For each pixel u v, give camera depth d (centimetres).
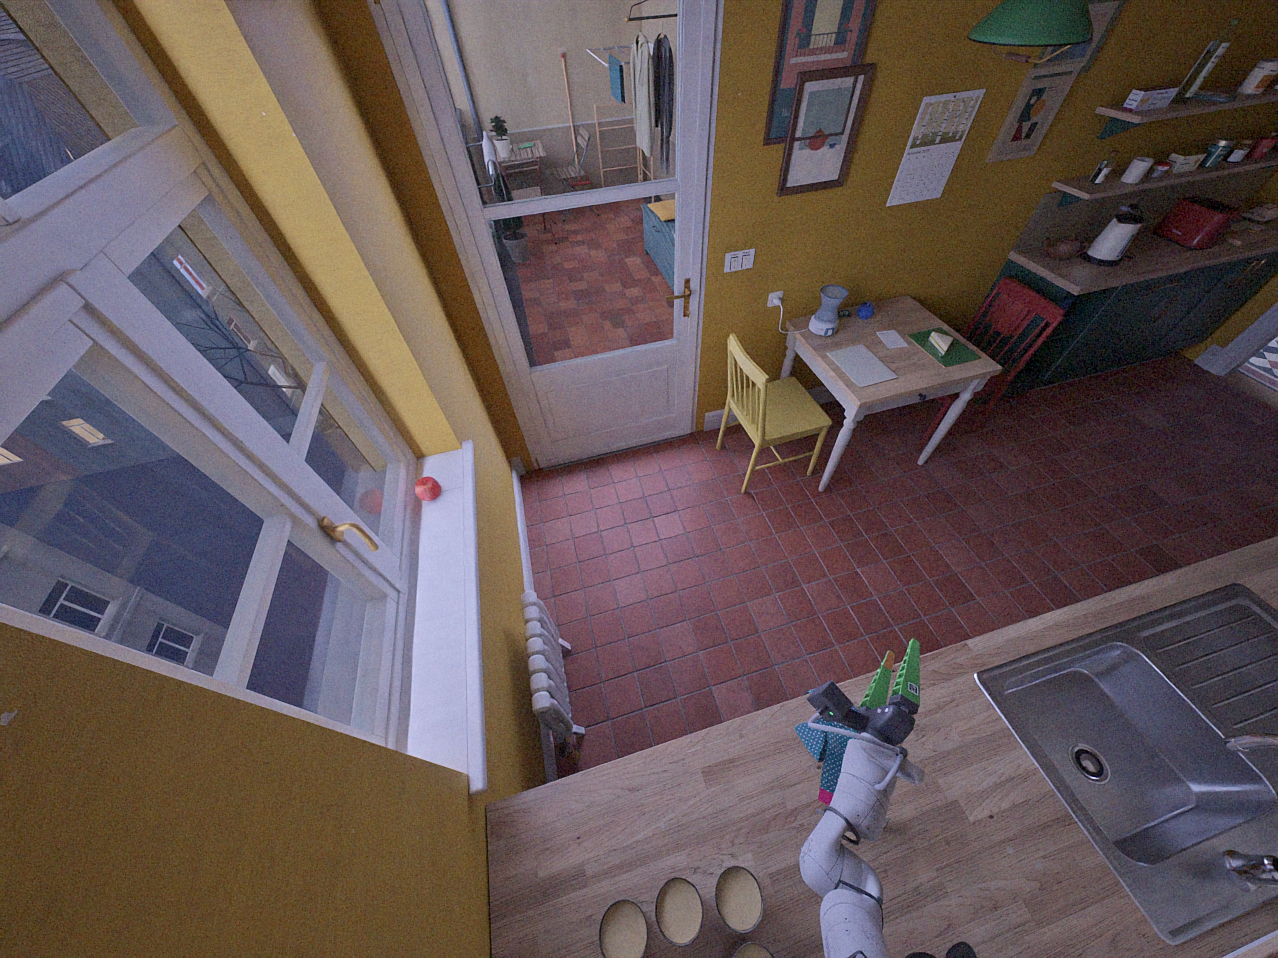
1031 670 116.9
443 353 168.6
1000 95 195.2
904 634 211.8
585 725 192.6
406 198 163.3
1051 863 93.5
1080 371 302.2
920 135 197.6
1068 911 89.0
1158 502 253.1
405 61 136.6
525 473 284.6
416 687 109.7
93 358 57.3
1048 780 102.2
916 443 288.5
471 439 180.6
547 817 101.5
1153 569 228.2
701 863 95.5
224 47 79.2
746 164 186.9
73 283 54.3
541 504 269.1
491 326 208.1
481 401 223.7
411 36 134.3
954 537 243.9
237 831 42.4
